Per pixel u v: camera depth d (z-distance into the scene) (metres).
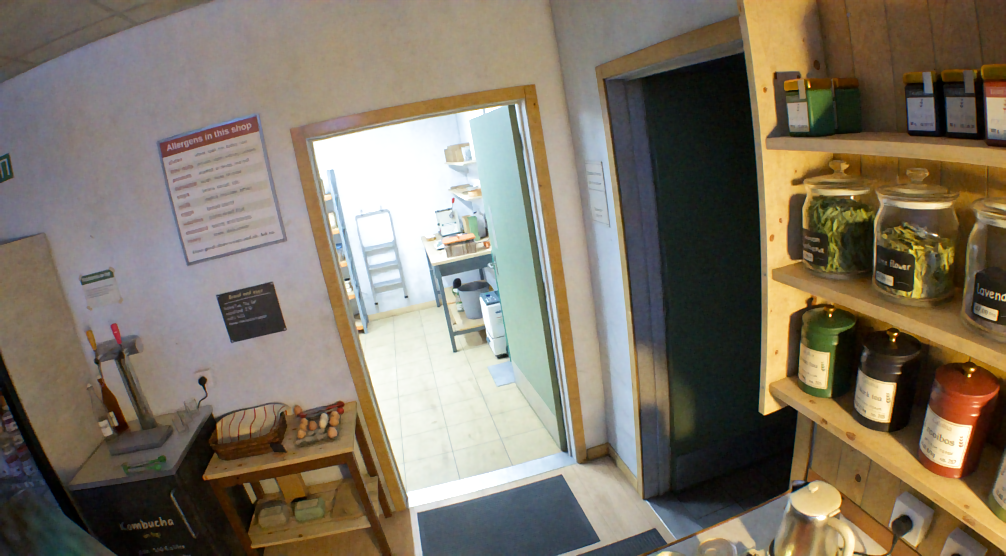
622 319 2.341
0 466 1.646
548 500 2.641
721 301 2.222
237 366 2.337
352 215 5.869
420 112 2.230
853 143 0.665
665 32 1.417
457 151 4.945
